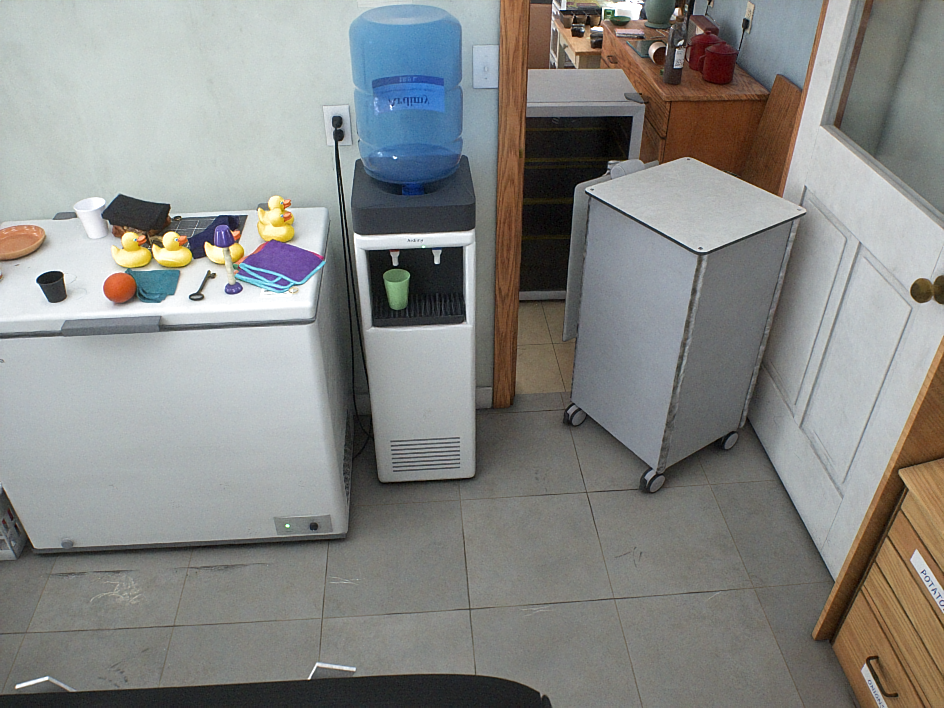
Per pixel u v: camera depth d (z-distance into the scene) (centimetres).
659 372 224.5
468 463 245.1
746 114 301.8
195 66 203.2
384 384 223.9
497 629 207.2
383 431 234.4
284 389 194.3
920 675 163.7
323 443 206.0
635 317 225.3
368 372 221.8
